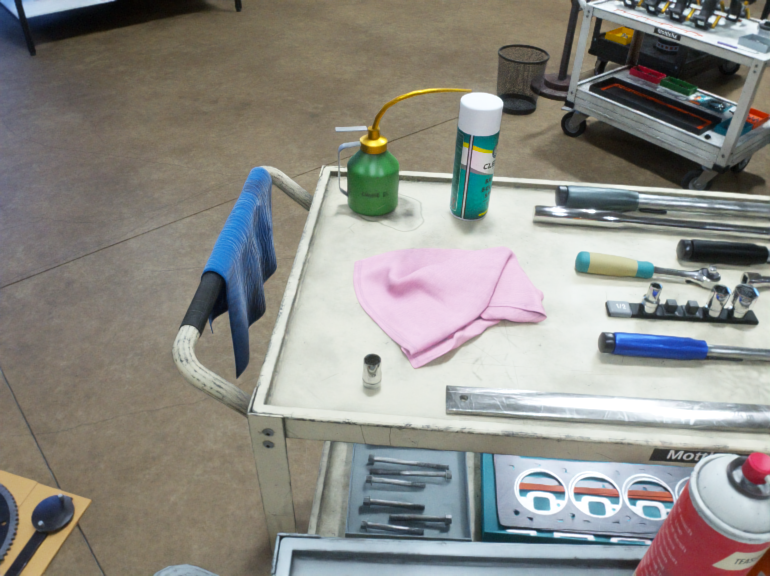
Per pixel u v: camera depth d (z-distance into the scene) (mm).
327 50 3990
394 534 1246
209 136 3064
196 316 768
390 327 816
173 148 2967
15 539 1467
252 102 3371
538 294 855
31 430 1736
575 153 3011
